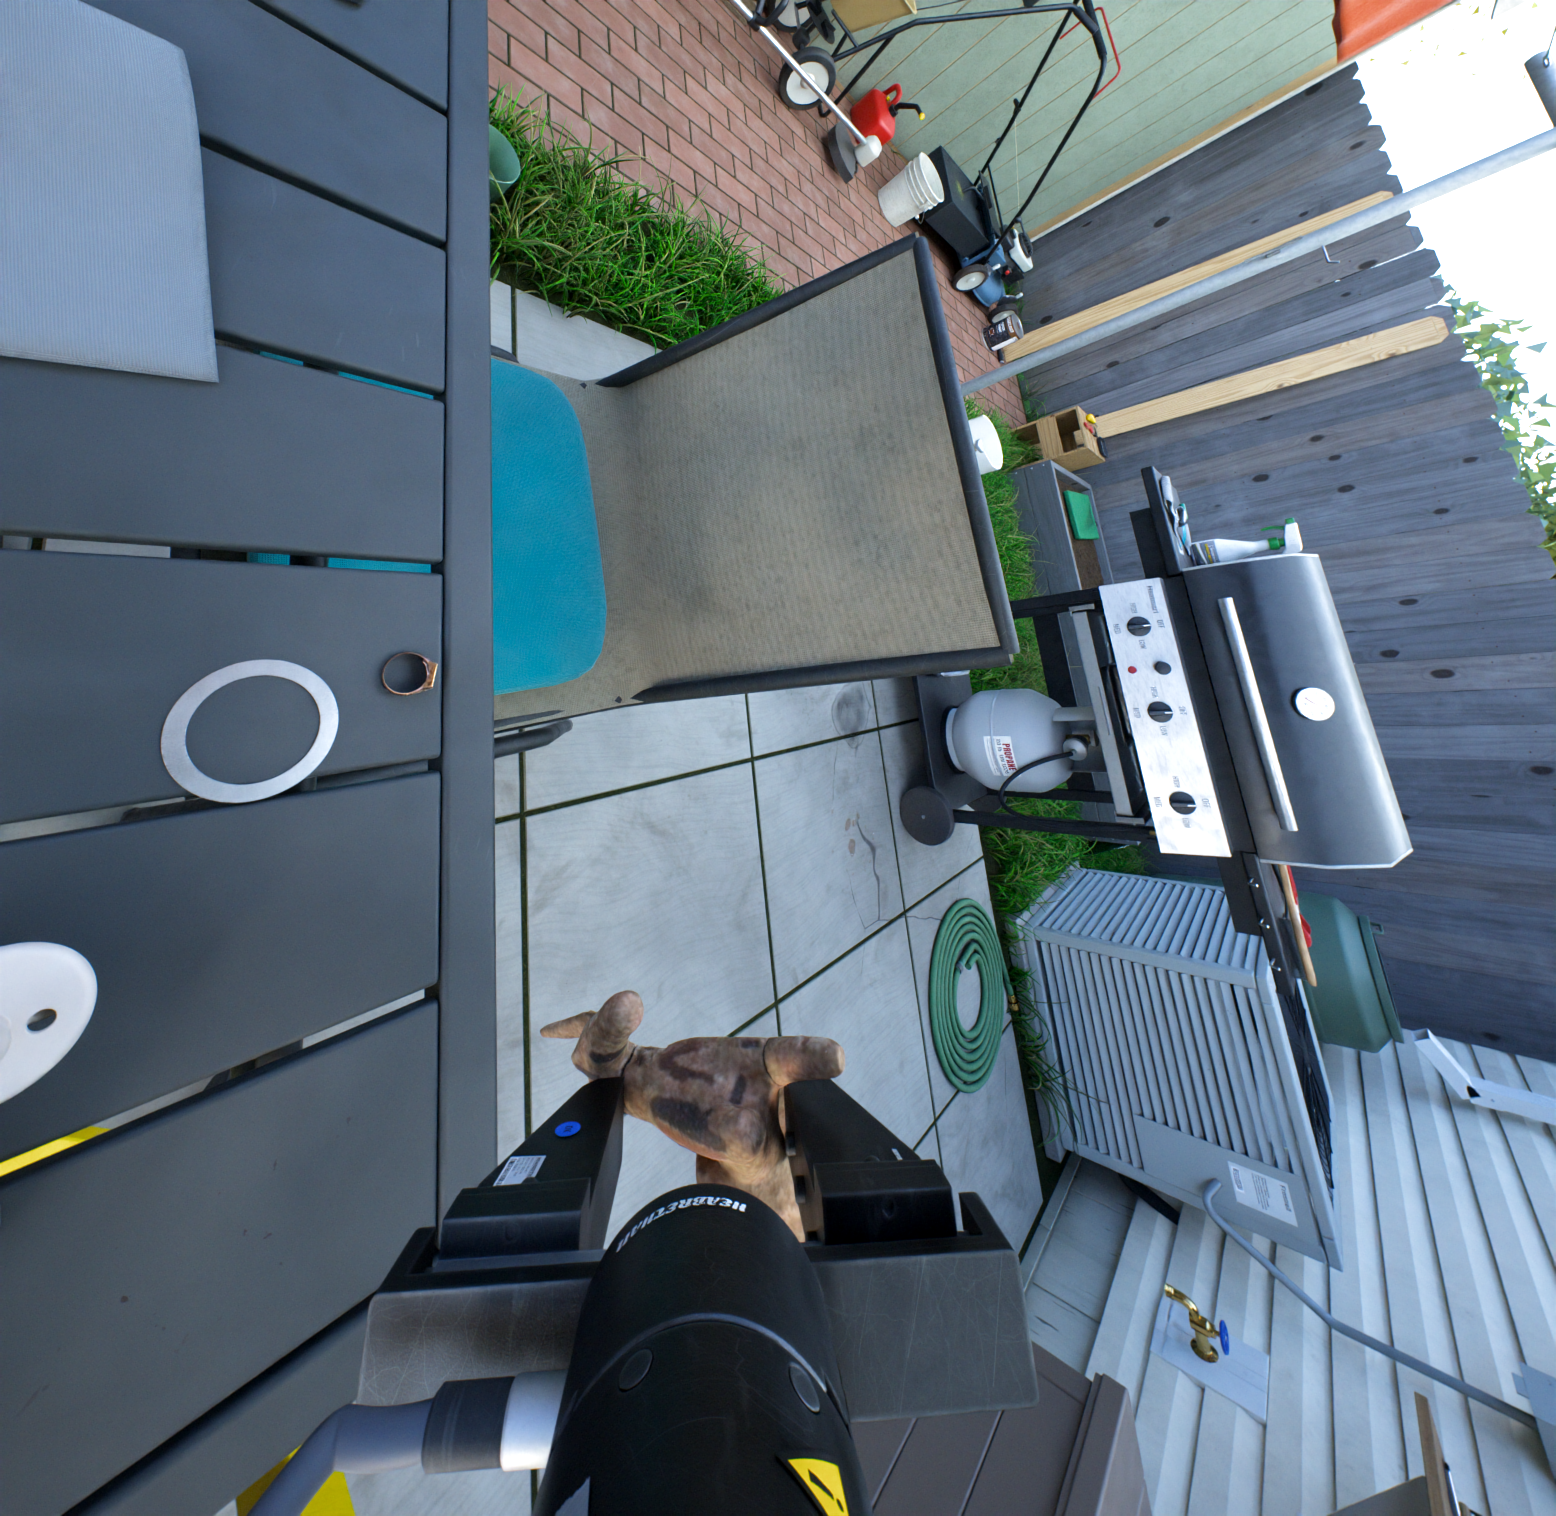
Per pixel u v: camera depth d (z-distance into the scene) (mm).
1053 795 1890
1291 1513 1206
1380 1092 2253
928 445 580
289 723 259
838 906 1544
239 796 242
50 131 239
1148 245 3530
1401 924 2614
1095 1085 1963
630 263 1408
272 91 312
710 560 710
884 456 604
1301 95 3088
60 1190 191
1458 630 2568
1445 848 2544
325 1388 222
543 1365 127
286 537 273
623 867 1133
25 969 177
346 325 313
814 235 2299
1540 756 2391
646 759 1222
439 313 352
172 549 455
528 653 598
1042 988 2082
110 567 230
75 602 222
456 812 298
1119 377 3581
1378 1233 1749
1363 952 2258
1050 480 3030
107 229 248
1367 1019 2179
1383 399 2787
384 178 346
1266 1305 1590
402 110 364
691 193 1781
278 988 238
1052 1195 1988
